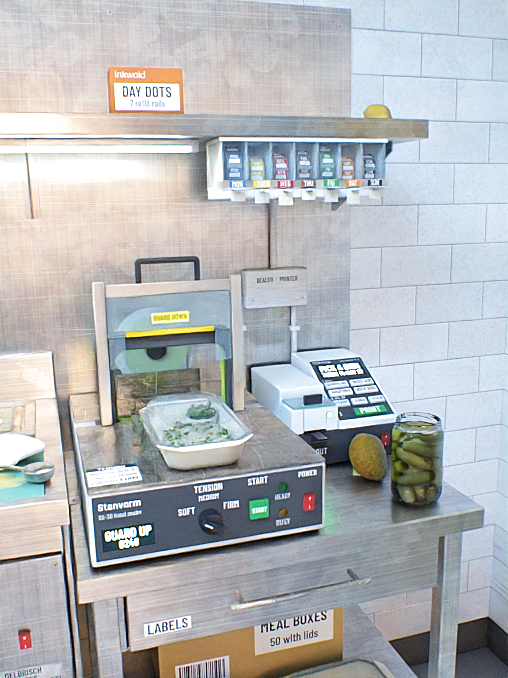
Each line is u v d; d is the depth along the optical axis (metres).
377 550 1.161
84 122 1.066
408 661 1.914
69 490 1.287
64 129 1.059
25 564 0.987
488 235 1.732
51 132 1.054
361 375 1.495
